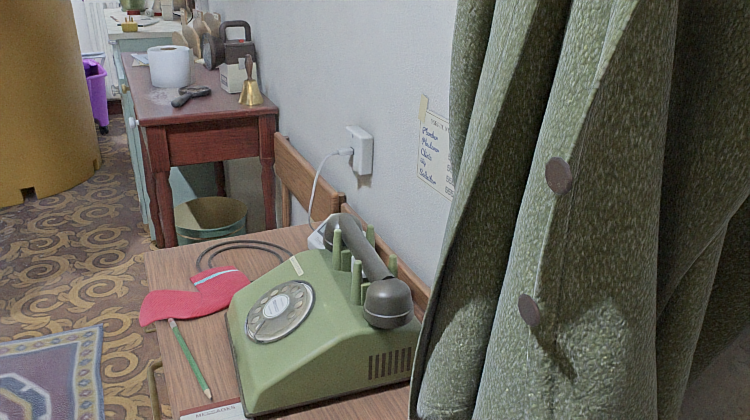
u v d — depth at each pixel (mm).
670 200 301
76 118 2799
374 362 634
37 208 2614
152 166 1338
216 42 1431
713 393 421
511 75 278
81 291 2020
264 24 1418
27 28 2446
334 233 704
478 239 348
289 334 636
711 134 264
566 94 268
